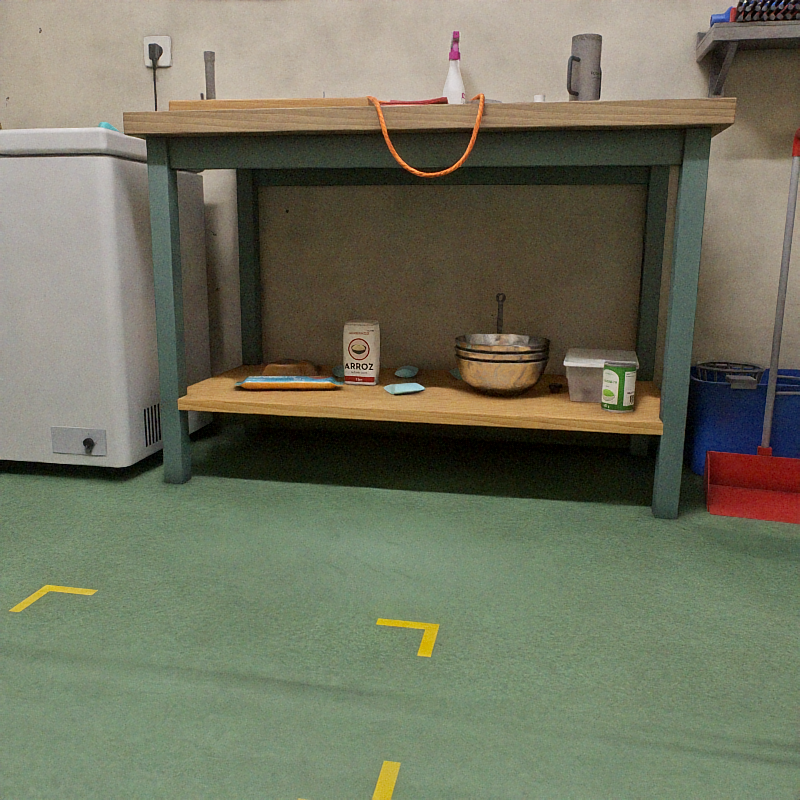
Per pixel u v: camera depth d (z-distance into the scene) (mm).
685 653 1146
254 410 1839
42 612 1253
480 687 1054
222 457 2159
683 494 1876
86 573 1401
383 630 1206
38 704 1005
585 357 1936
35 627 1205
